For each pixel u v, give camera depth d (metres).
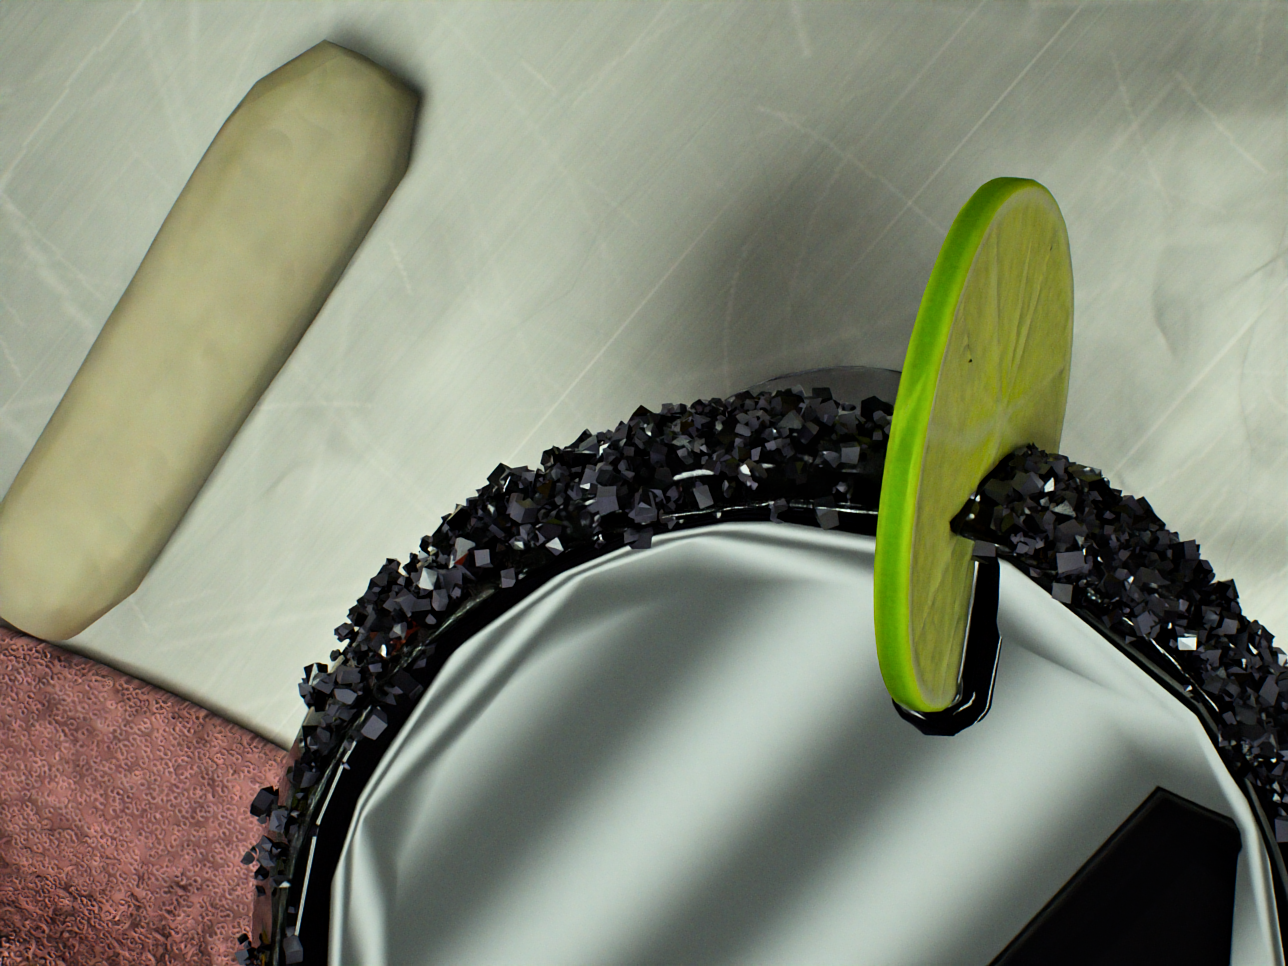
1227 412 0.382
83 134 0.393
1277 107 0.374
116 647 0.405
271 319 0.371
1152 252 0.379
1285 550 0.384
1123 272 0.380
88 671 0.401
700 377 0.389
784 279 0.385
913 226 0.382
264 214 0.366
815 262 0.384
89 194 0.394
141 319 0.372
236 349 0.371
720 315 0.387
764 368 0.388
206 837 0.402
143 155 0.393
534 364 0.391
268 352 0.374
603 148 0.385
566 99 0.385
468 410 0.393
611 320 0.389
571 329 0.390
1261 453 0.382
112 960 0.399
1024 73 0.377
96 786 0.403
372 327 0.393
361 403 0.395
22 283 0.398
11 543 0.380
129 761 0.402
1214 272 0.379
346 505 0.398
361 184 0.367
